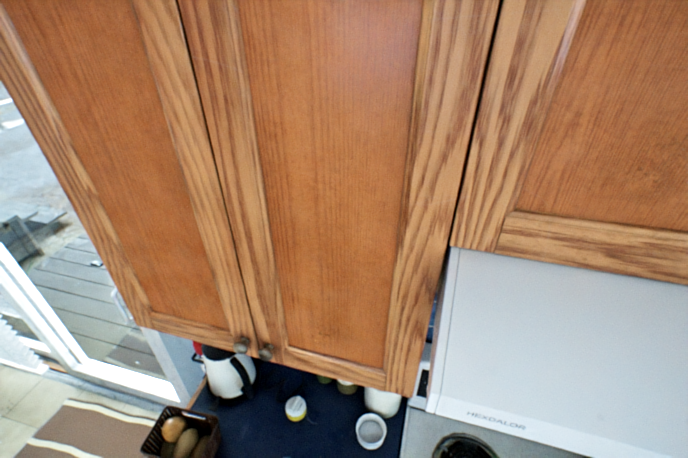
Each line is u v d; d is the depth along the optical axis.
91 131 0.552
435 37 0.345
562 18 0.310
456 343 0.443
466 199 0.434
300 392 1.210
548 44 0.323
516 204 0.429
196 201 0.564
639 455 0.389
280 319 0.691
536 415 0.405
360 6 0.355
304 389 1.218
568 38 0.320
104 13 0.435
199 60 0.425
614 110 0.347
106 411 2.067
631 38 0.313
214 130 0.477
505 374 0.423
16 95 0.539
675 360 0.401
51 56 0.492
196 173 0.530
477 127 0.382
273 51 0.405
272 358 0.778
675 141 0.349
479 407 0.420
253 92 0.440
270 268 0.610
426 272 0.518
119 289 0.789
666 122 0.342
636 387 0.398
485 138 0.386
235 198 0.537
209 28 0.400
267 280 0.628
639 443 0.383
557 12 0.309
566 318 0.432
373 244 0.527
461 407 0.430
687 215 0.385
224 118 0.462
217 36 0.403
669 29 0.304
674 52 0.312
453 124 0.387
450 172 0.420
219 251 0.619
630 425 0.389
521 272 0.457
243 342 0.753
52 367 2.262
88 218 0.669
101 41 0.458
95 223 0.672
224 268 0.642
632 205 0.394
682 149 0.351
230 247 0.605
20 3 0.459
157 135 0.521
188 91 0.454
